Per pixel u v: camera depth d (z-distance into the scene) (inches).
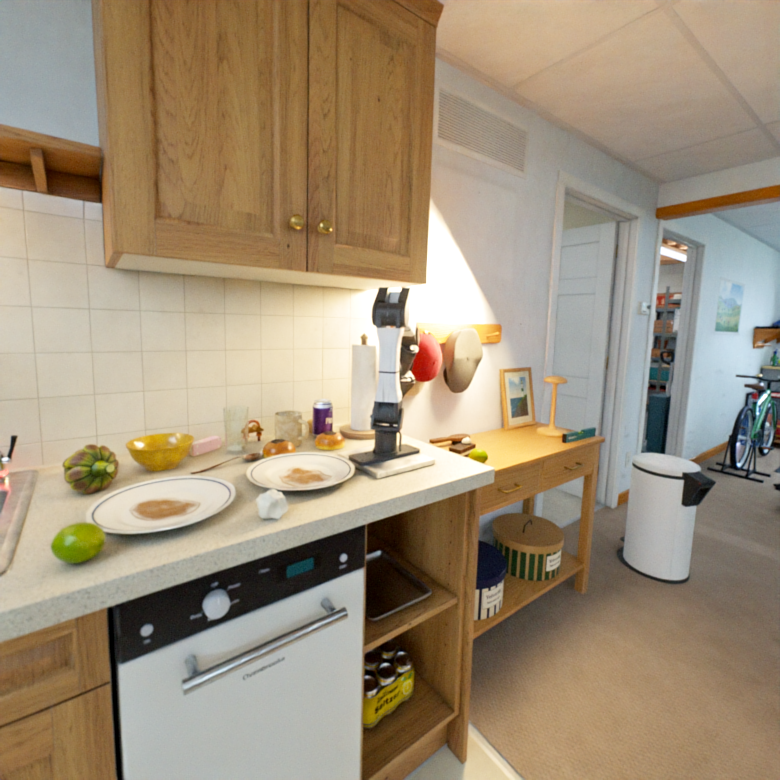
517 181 77.03
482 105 69.09
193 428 46.87
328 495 34.55
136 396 43.11
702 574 86.13
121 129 29.81
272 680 30.67
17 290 36.67
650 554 83.79
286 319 52.22
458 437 67.56
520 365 83.70
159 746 26.26
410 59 44.59
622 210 102.35
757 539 101.69
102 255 40.07
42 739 22.81
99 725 24.45
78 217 38.66
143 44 30.06
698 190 106.52
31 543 25.99
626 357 111.95
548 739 50.58
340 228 41.65
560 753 48.97
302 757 33.09
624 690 57.78
